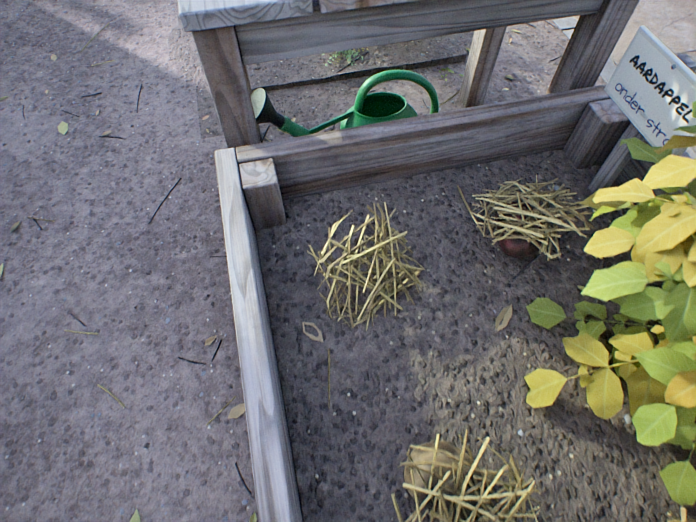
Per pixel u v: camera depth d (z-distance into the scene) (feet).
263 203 1.872
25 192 2.938
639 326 1.636
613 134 2.055
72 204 2.882
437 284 1.869
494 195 1.885
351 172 2.060
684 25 3.960
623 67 1.773
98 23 3.972
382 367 1.683
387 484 1.464
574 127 2.176
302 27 1.672
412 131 1.940
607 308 1.819
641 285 1.057
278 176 1.968
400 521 1.309
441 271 1.907
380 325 1.772
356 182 2.126
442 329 1.768
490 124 2.017
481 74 3.147
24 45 3.800
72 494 2.007
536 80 3.549
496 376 1.662
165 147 3.159
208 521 1.952
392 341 1.735
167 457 2.088
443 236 1.999
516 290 1.858
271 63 3.565
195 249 2.700
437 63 3.629
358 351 1.717
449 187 2.136
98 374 2.295
